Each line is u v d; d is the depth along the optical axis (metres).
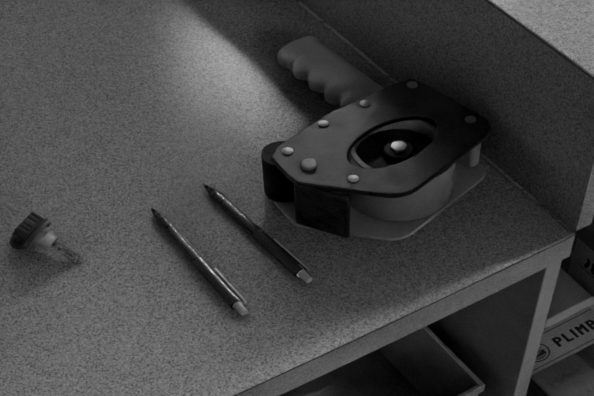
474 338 1.241
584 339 1.357
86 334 0.911
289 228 0.984
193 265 0.959
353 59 1.136
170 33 1.172
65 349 0.902
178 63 1.138
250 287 0.941
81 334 0.912
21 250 0.974
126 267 0.959
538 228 0.977
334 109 1.086
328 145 0.963
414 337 1.306
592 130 0.880
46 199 1.015
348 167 0.945
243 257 0.963
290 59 1.091
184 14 1.193
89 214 1.001
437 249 0.964
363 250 0.965
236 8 1.198
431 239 0.972
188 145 1.057
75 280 0.950
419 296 0.930
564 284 1.155
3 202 1.014
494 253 0.959
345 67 1.070
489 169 1.027
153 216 0.998
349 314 0.919
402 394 1.351
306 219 0.970
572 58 0.862
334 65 1.072
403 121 0.995
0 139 1.070
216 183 1.023
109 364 0.891
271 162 0.963
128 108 1.095
